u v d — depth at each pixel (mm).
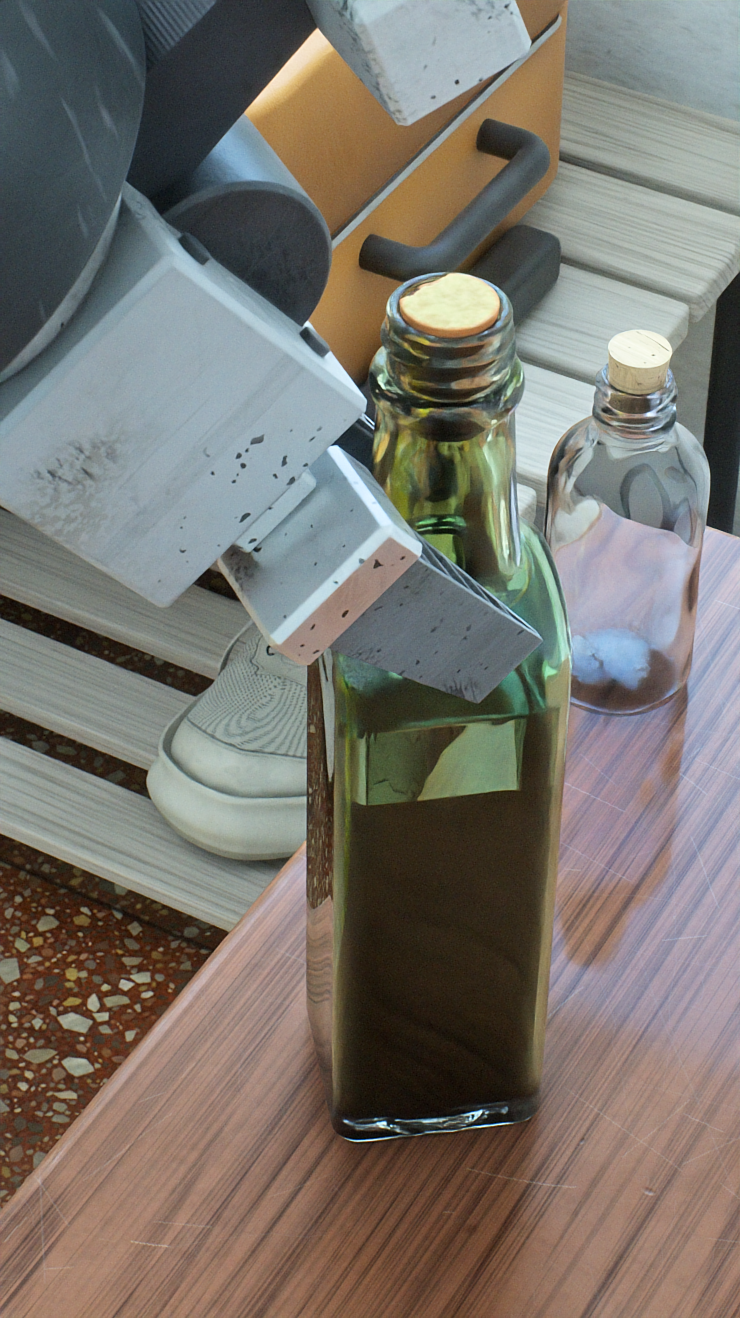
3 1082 1737
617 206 1630
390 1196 689
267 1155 697
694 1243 681
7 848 1886
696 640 844
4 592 1880
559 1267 674
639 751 808
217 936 1837
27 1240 673
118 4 511
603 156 1667
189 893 1678
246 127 561
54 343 525
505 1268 674
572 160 1672
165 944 1829
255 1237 677
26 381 524
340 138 1365
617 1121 709
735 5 1694
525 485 1458
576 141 1678
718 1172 698
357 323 1438
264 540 566
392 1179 693
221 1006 732
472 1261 675
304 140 1334
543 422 1482
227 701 1705
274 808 1667
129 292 520
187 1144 698
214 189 539
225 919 1667
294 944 749
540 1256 677
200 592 1876
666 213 1627
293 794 1675
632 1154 701
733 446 1774
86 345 521
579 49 1755
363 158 1392
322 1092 712
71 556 1897
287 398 548
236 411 544
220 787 1668
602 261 1591
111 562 550
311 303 562
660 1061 724
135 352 526
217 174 542
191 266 524
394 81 506
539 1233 682
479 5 506
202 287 525
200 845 1682
